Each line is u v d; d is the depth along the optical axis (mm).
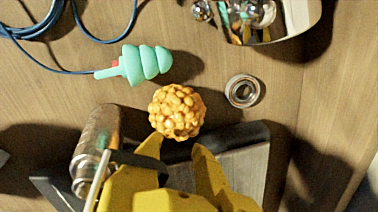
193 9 124
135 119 184
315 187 208
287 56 174
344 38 126
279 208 318
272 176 270
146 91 171
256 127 188
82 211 201
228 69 173
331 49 141
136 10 133
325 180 188
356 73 125
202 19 128
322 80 162
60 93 155
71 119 171
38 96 152
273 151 242
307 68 178
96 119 145
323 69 157
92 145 120
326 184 188
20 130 165
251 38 106
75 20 127
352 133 142
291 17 93
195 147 146
